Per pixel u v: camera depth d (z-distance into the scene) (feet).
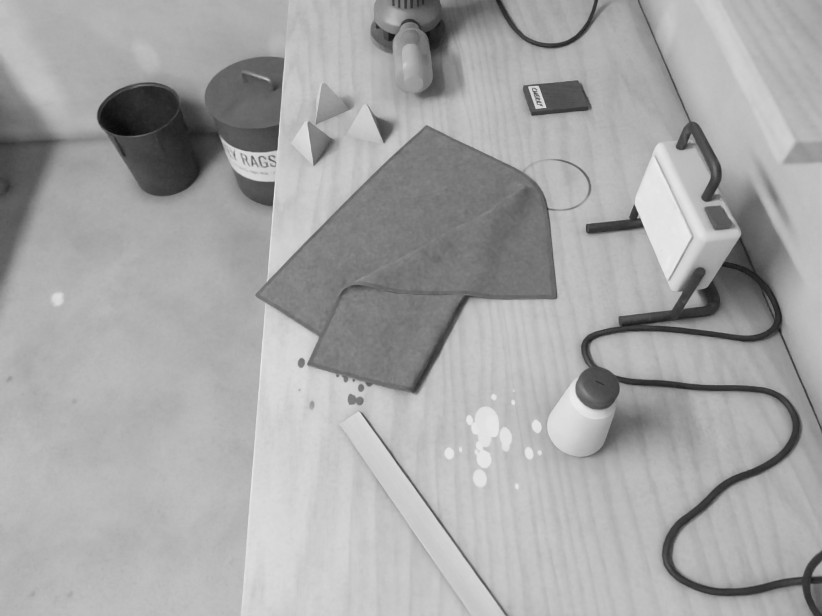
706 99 2.957
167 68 6.659
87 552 4.894
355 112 3.169
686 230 2.172
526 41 3.457
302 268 2.646
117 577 4.795
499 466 2.194
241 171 6.418
